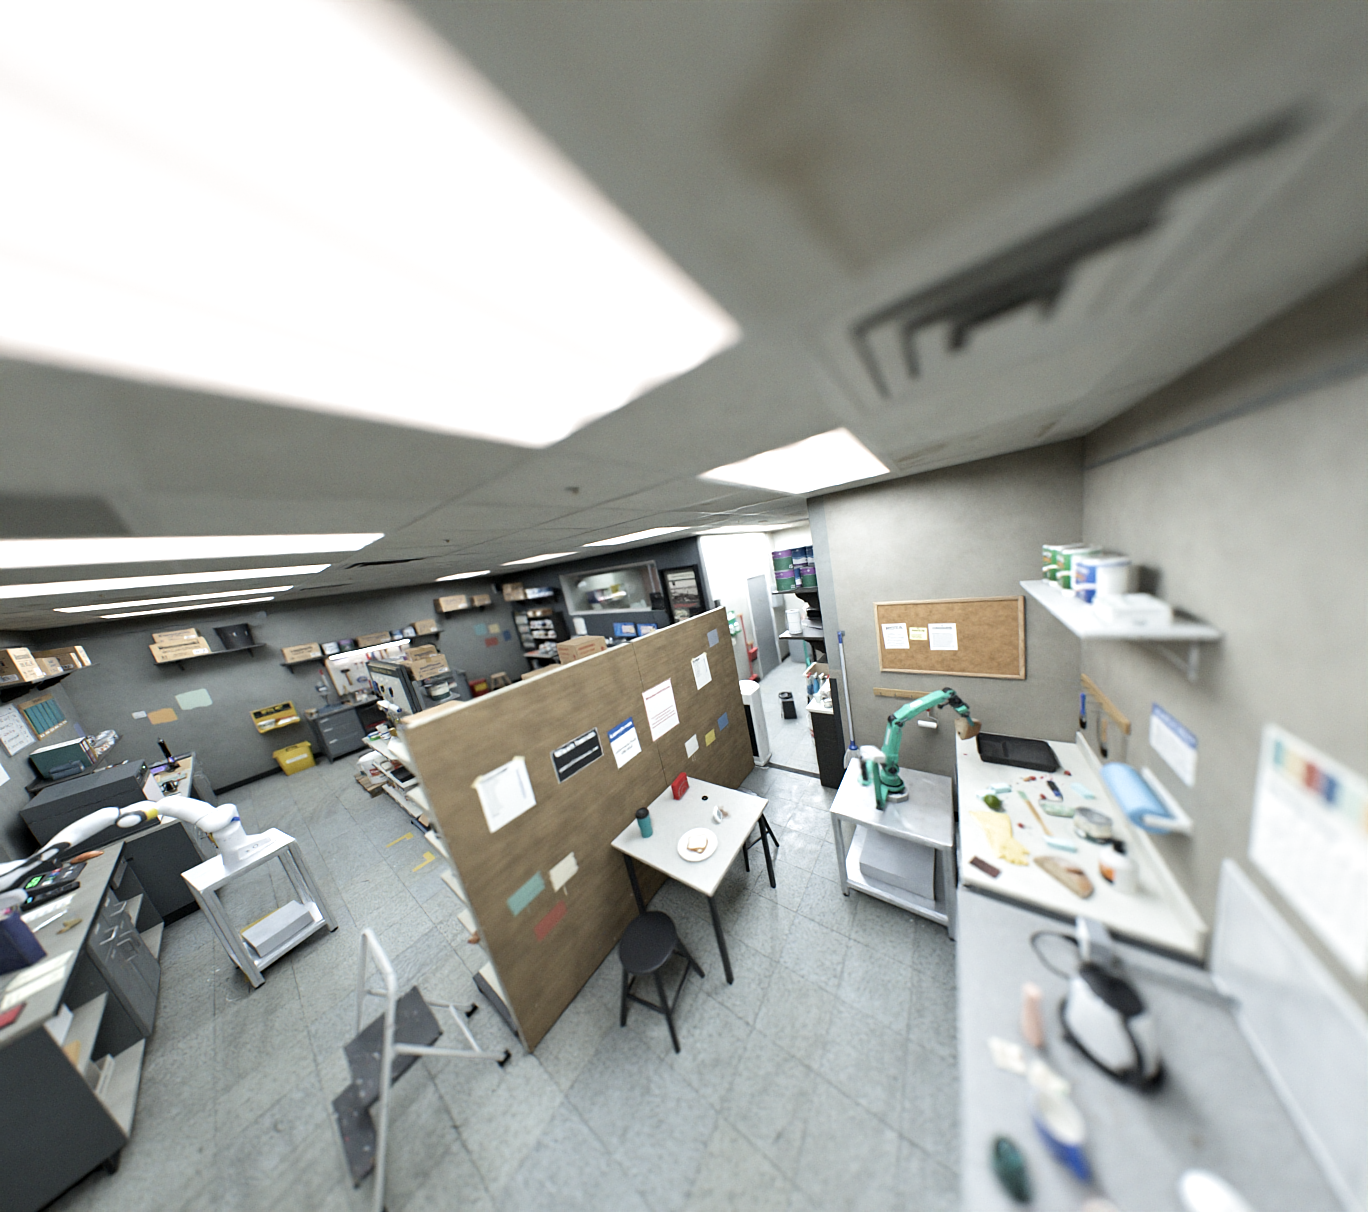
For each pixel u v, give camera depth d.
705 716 2.951
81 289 0.321
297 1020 1.970
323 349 0.437
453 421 0.667
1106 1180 0.743
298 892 2.582
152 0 0.182
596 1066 1.605
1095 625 1.120
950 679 2.390
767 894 2.283
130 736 4.333
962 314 0.563
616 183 0.299
